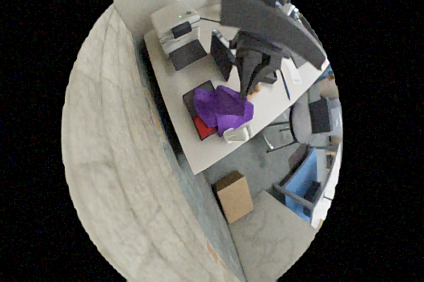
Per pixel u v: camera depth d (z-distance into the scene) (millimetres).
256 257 480
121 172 110
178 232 169
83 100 63
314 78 359
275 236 537
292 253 274
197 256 168
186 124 344
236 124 338
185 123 344
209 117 315
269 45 93
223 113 281
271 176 1229
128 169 124
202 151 340
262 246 541
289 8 133
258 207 1001
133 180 125
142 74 344
